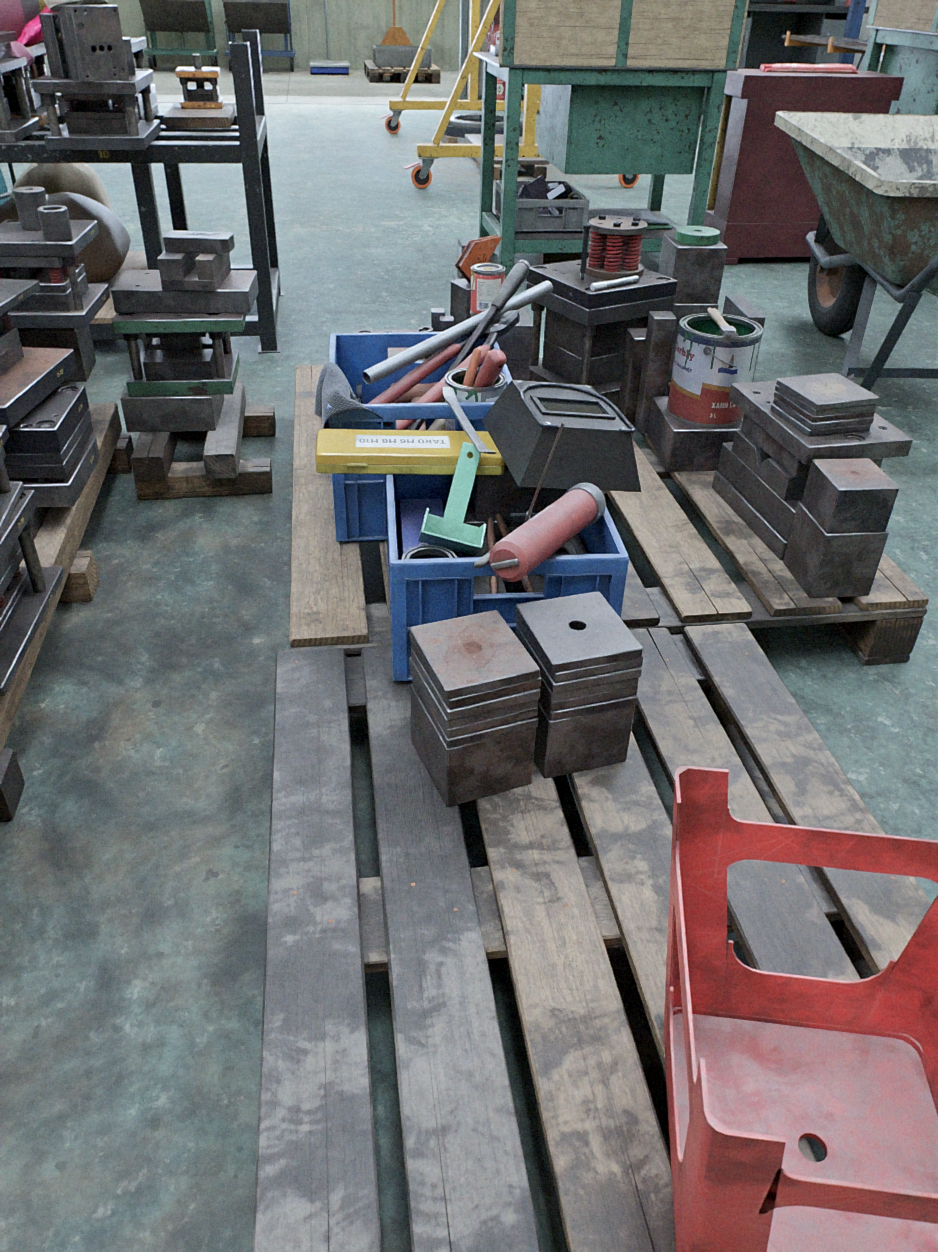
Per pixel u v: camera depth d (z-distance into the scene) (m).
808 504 1.599
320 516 1.802
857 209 2.387
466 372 1.627
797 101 3.653
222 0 10.125
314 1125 0.855
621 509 1.856
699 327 2.002
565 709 1.168
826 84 3.633
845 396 1.605
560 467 1.404
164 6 10.135
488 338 1.842
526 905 1.062
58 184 3.142
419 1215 0.795
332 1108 0.868
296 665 1.416
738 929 1.047
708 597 1.602
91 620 1.734
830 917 1.090
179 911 1.207
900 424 2.593
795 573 1.649
